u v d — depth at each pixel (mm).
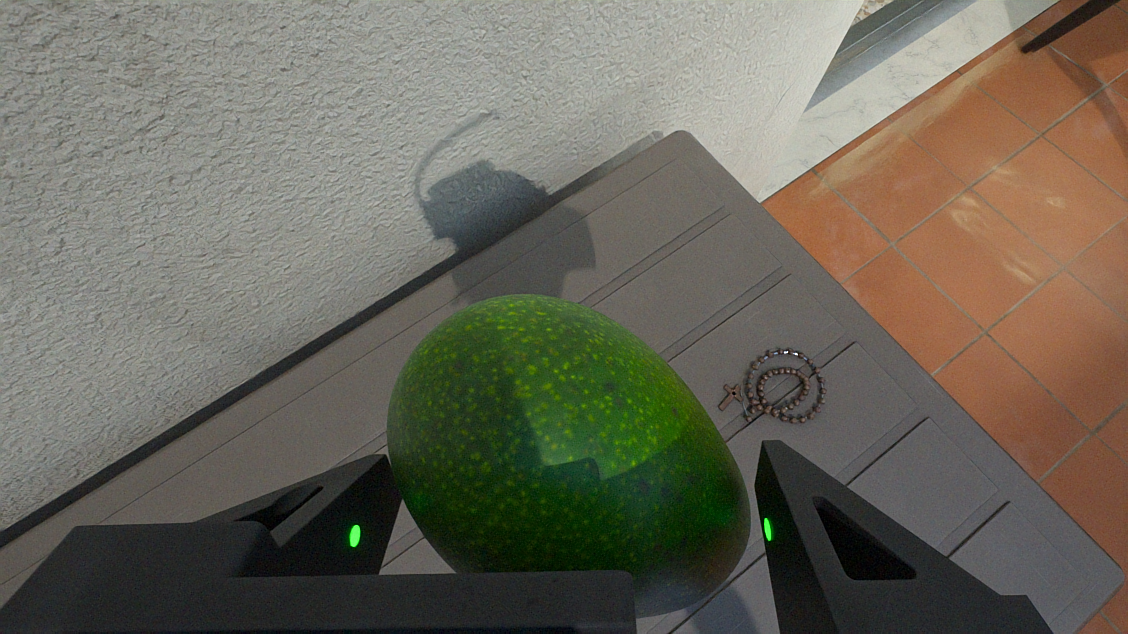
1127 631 849
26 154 263
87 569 76
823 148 1200
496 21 369
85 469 487
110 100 267
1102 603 386
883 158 1185
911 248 1103
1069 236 1103
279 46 295
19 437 408
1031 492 409
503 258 495
